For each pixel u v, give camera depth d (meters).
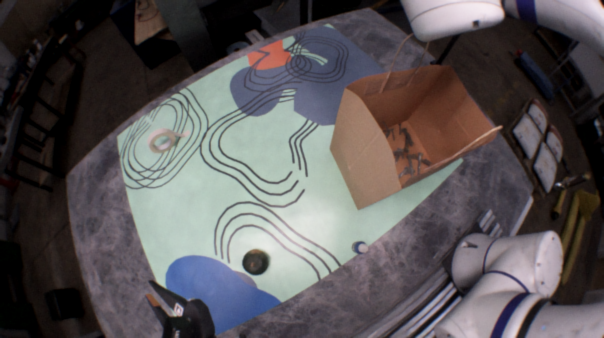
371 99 0.469
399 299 0.494
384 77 0.401
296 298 0.513
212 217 0.586
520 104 1.663
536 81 1.738
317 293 0.517
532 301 0.154
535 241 0.249
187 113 0.707
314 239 0.565
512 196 0.583
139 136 0.684
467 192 0.596
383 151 0.359
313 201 0.599
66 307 0.818
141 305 0.487
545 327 0.098
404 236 0.561
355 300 0.507
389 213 0.583
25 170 1.482
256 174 0.627
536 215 1.234
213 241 0.563
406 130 0.653
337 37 0.830
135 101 1.677
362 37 0.835
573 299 0.786
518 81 1.806
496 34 2.184
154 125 0.697
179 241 0.561
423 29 0.141
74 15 2.130
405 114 0.622
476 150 0.648
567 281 0.918
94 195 0.607
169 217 0.585
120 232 0.565
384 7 2.107
